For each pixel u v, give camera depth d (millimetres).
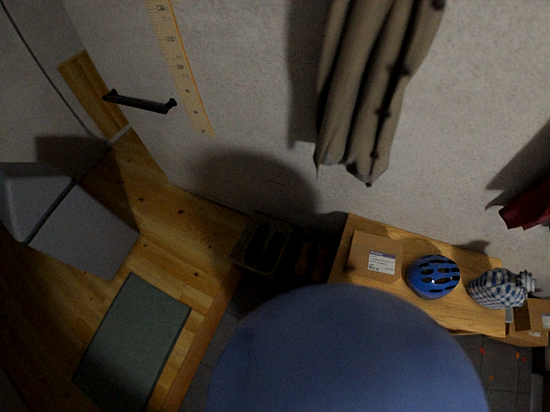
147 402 706
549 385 728
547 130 383
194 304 1041
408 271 752
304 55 480
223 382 293
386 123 362
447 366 177
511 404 740
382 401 140
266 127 720
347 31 267
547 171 455
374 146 413
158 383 775
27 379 572
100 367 748
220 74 598
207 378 832
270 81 569
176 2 437
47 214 632
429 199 721
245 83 600
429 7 206
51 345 735
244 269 1187
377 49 281
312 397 146
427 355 183
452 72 393
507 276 621
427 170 627
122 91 817
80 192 787
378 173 503
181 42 532
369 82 319
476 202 648
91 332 845
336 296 271
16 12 616
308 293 291
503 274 632
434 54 381
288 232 1326
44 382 603
